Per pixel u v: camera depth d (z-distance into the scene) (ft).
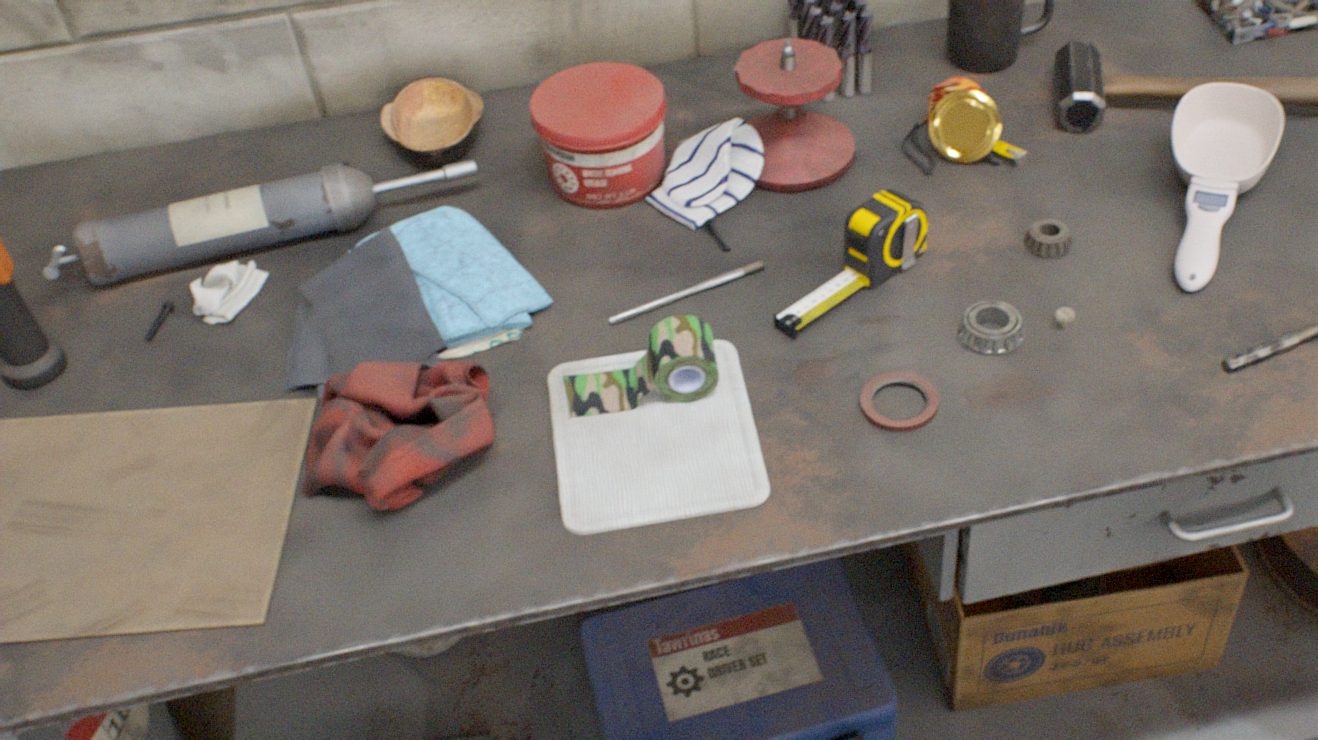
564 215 4.380
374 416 3.659
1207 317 3.935
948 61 4.920
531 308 4.002
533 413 3.769
